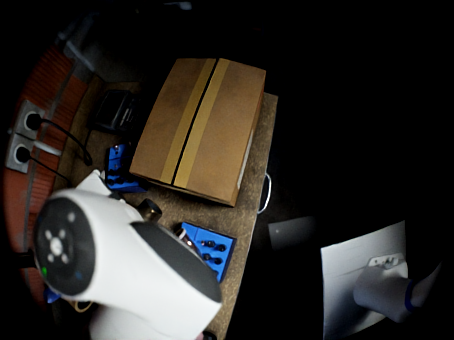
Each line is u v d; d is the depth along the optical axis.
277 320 1.190
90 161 0.487
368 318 0.457
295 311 1.190
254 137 0.503
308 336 1.141
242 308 1.226
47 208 0.100
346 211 1.272
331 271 0.503
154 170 0.361
